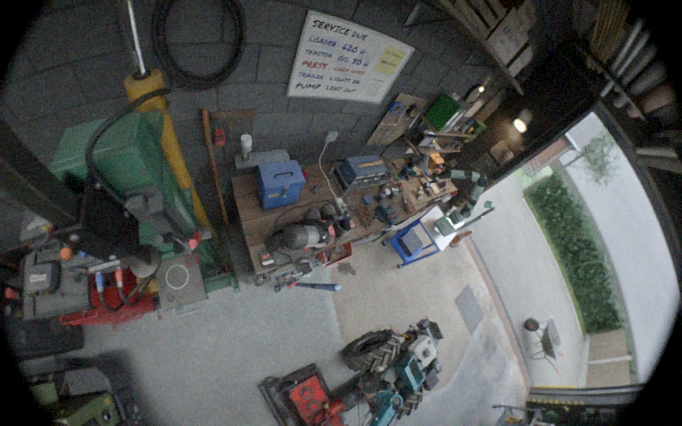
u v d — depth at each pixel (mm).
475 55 1181
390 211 1603
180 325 1350
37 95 249
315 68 909
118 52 393
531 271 4037
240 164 1196
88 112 466
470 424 1609
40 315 338
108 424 414
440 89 1458
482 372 2106
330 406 1226
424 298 2435
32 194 122
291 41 732
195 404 1045
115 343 984
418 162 1372
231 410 1136
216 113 873
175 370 1132
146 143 422
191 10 433
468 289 2809
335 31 753
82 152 266
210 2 443
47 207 155
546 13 760
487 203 1443
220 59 661
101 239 283
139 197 425
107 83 446
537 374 2407
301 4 593
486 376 2087
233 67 674
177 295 793
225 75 685
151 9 351
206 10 461
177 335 1295
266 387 1259
